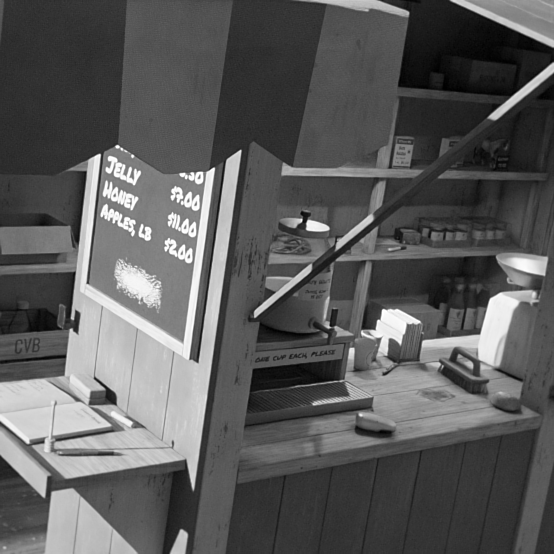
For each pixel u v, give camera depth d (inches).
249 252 89.32
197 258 89.70
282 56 40.59
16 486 162.88
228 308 89.53
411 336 129.31
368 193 203.06
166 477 94.28
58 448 91.41
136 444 94.39
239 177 86.89
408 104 203.28
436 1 200.87
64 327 107.01
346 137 43.49
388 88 43.78
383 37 42.98
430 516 112.39
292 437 102.80
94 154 36.29
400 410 113.71
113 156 100.66
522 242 213.23
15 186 161.53
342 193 199.32
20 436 92.28
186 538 93.31
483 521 117.93
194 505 92.81
